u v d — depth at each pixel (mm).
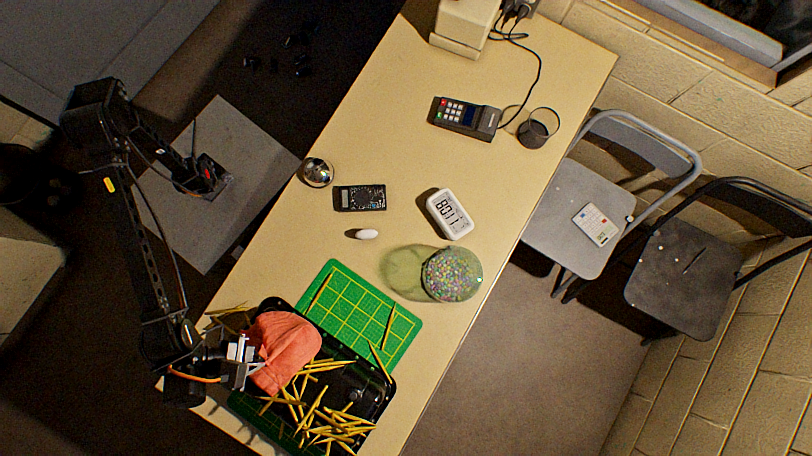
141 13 2002
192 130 1363
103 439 1987
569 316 2086
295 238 1209
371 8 2337
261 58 2287
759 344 1506
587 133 1748
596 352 2060
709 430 1503
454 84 1284
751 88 1188
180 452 1980
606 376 2044
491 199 1230
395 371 1154
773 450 1268
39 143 2130
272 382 997
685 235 1689
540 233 1687
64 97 1940
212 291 2095
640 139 1491
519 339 2068
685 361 1790
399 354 1158
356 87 1281
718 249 1682
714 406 1538
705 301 1650
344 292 1183
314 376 1041
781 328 1461
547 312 2088
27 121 2017
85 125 760
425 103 1274
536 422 2009
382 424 1133
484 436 1998
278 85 2264
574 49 1304
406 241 1209
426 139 1257
